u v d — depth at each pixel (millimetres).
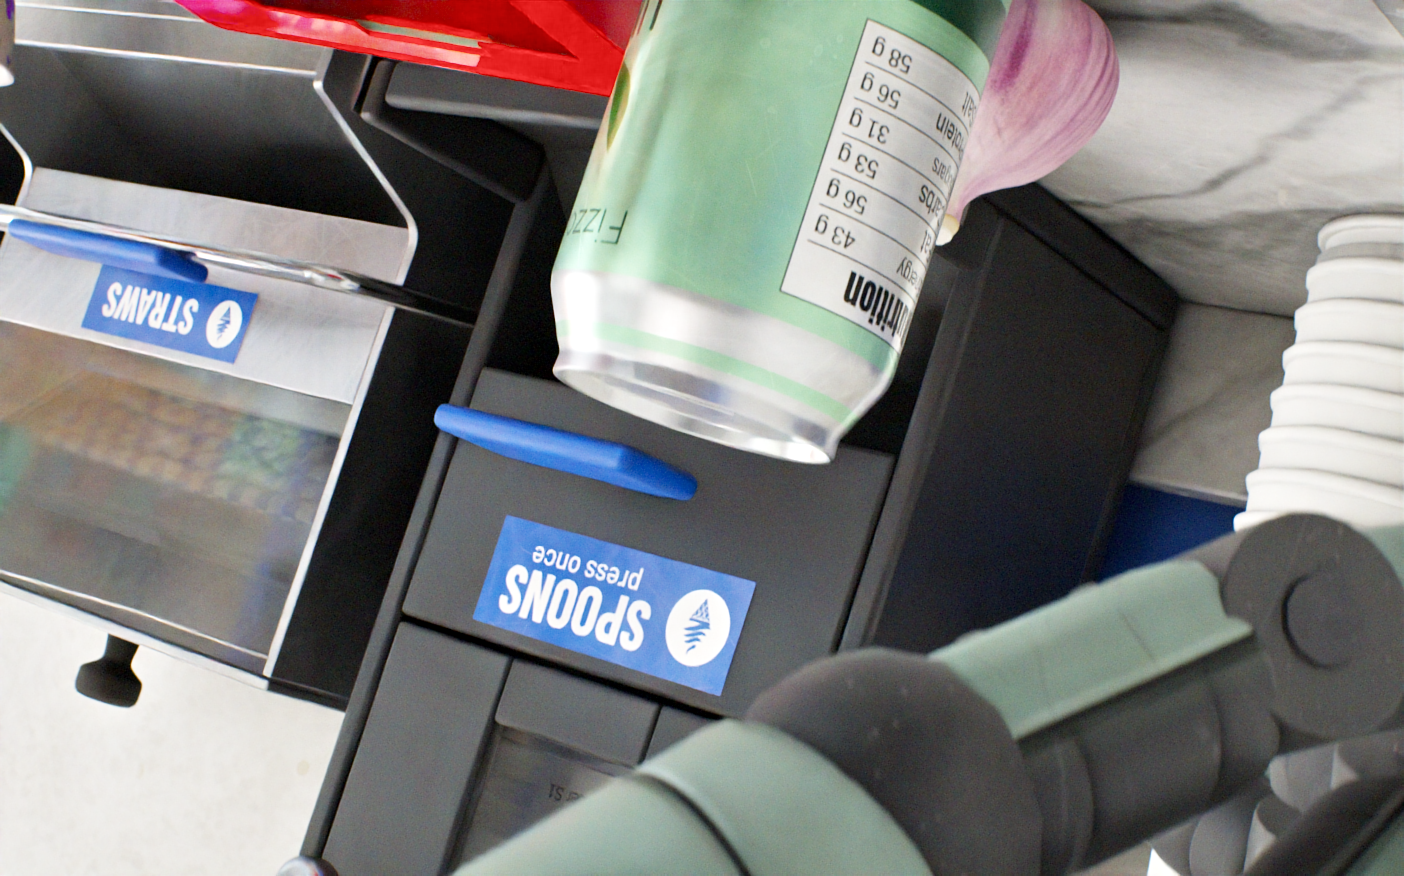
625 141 422
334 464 771
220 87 857
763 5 413
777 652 661
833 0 412
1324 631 167
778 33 411
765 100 410
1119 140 607
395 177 764
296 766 956
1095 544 732
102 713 1034
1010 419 680
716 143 410
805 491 670
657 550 695
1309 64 507
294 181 895
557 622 710
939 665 158
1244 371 735
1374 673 168
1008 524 689
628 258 412
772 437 453
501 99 677
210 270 835
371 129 753
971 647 160
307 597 768
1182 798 162
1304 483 587
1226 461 730
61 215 835
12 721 1069
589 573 708
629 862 139
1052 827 155
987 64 436
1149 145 603
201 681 1002
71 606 834
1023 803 153
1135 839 162
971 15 425
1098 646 160
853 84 412
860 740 150
